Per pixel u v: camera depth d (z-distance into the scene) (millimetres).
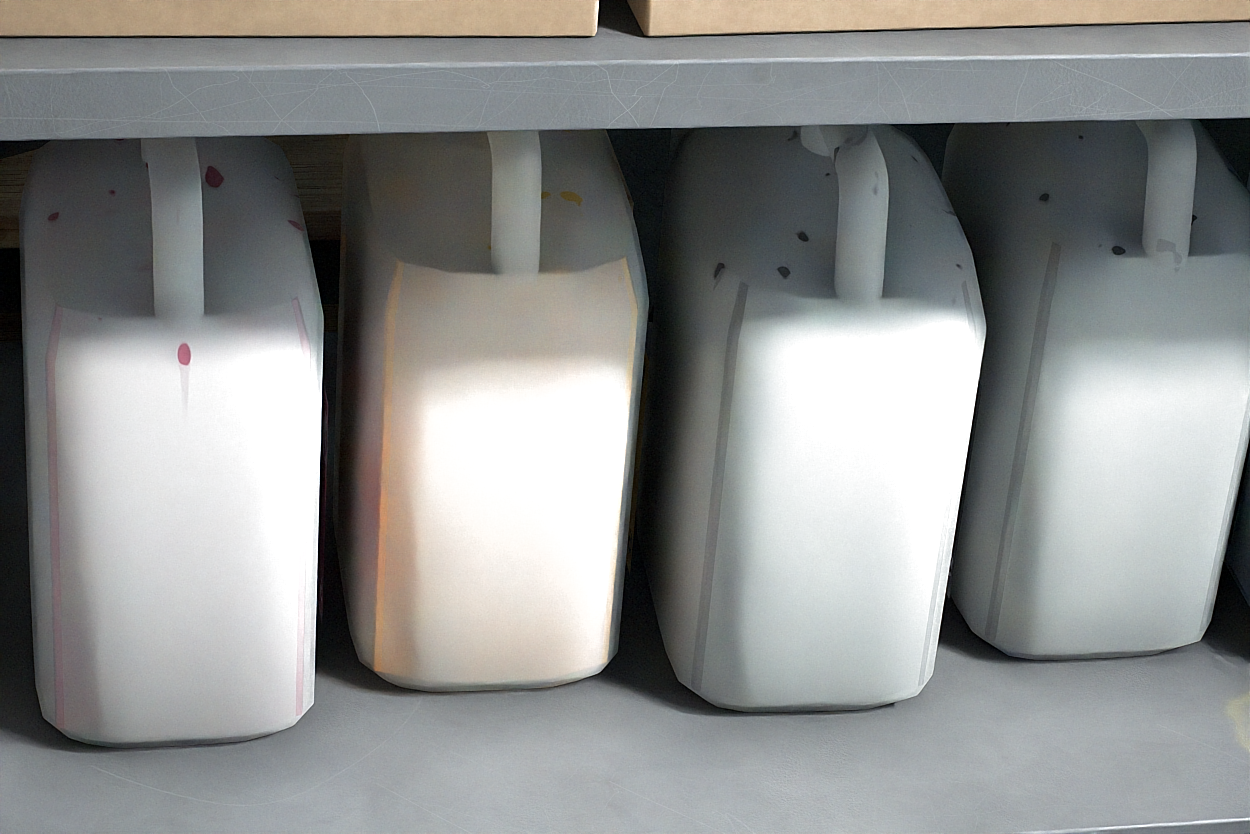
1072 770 1518
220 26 1208
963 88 1254
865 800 1487
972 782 1505
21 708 1499
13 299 2010
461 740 1503
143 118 1197
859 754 1517
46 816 1434
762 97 1240
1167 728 1552
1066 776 1514
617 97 1229
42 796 1446
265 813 1447
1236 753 1539
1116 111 1273
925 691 1563
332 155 1898
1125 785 1511
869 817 1477
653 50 1231
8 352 1767
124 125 1197
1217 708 1568
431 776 1479
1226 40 1278
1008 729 1542
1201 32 1283
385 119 1215
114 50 1197
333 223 1848
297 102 1205
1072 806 1495
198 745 1485
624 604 1607
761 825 1466
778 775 1498
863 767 1508
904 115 1256
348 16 1214
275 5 1207
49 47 1195
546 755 1498
